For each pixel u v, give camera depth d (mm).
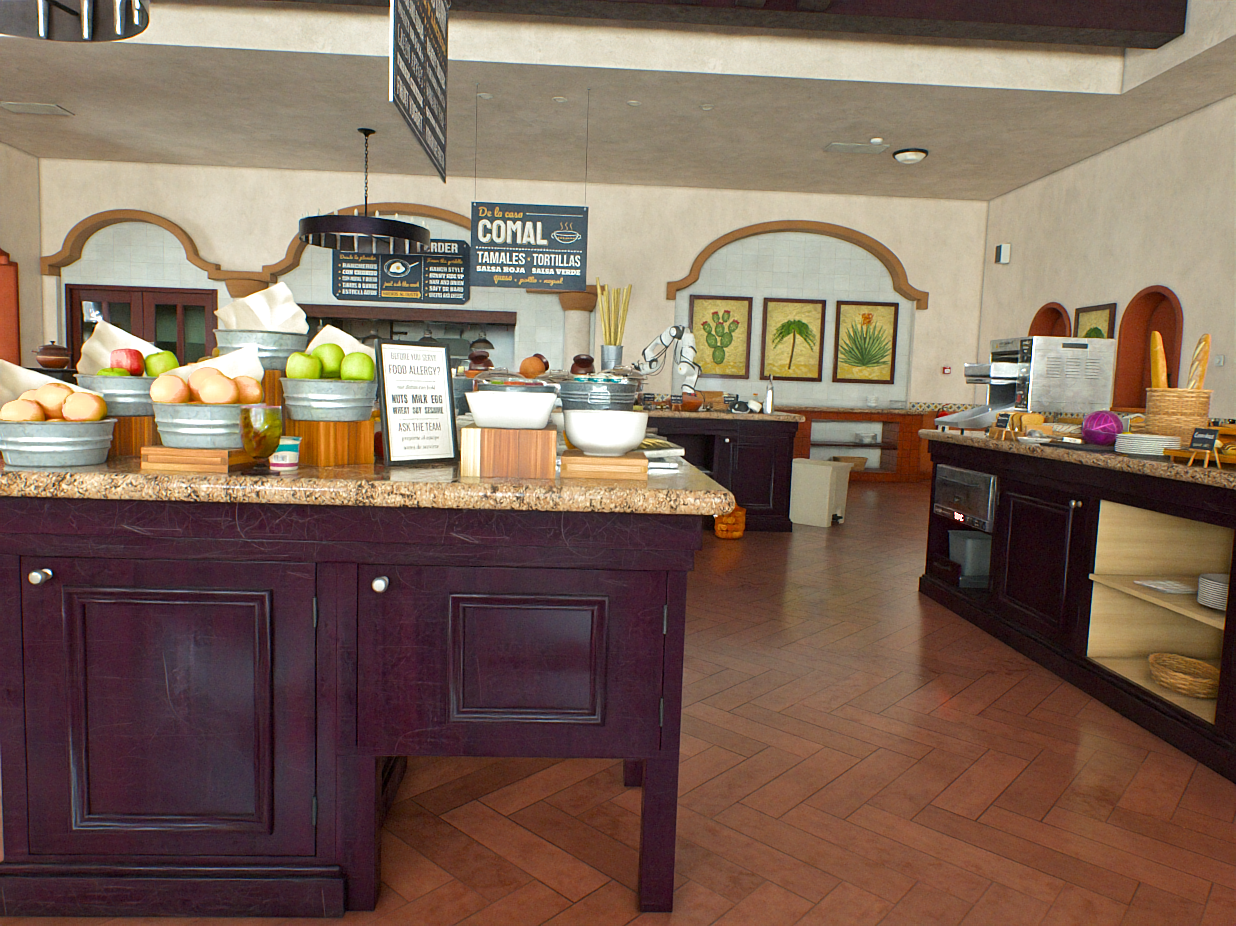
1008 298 9952
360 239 9073
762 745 2607
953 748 2633
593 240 10328
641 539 1664
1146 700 2848
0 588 1641
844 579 4934
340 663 1685
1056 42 6214
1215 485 2508
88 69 6916
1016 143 8074
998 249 10007
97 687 1666
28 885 1676
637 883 1866
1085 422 3665
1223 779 2481
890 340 10688
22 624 1652
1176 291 7169
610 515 1656
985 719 2878
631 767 2306
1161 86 6484
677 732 1730
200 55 6522
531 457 1715
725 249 10509
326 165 9850
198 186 10059
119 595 1645
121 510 1613
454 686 1692
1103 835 2139
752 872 1923
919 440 10277
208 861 1711
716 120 7686
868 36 6551
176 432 1629
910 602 4446
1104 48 6642
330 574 1667
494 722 1695
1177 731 2687
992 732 2769
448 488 1586
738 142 8355
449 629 1674
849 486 9722
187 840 1704
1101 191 8240
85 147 9406
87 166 9981
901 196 10422
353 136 8607
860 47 6556
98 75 7051
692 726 2734
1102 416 3612
